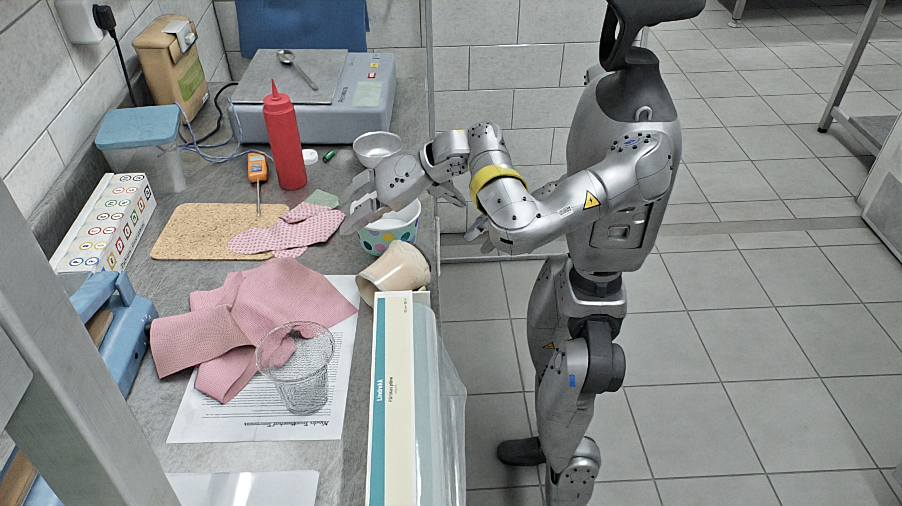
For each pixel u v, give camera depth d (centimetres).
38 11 101.4
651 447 177.5
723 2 439.0
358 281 94.6
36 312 22.8
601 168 81.8
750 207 261.9
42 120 100.7
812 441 179.3
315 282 99.0
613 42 91.2
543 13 195.9
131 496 29.4
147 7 142.2
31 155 97.4
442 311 217.1
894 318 214.9
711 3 437.8
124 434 28.8
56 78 105.2
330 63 138.0
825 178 277.6
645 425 182.9
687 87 343.6
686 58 371.4
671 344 205.9
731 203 264.0
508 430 181.5
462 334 209.1
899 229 235.1
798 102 329.9
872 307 218.8
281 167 115.4
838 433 181.3
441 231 248.3
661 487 168.6
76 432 25.7
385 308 83.0
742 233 249.1
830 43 385.3
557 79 210.2
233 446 77.7
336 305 95.5
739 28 404.3
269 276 93.9
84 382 25.7
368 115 125.4
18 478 67.4
